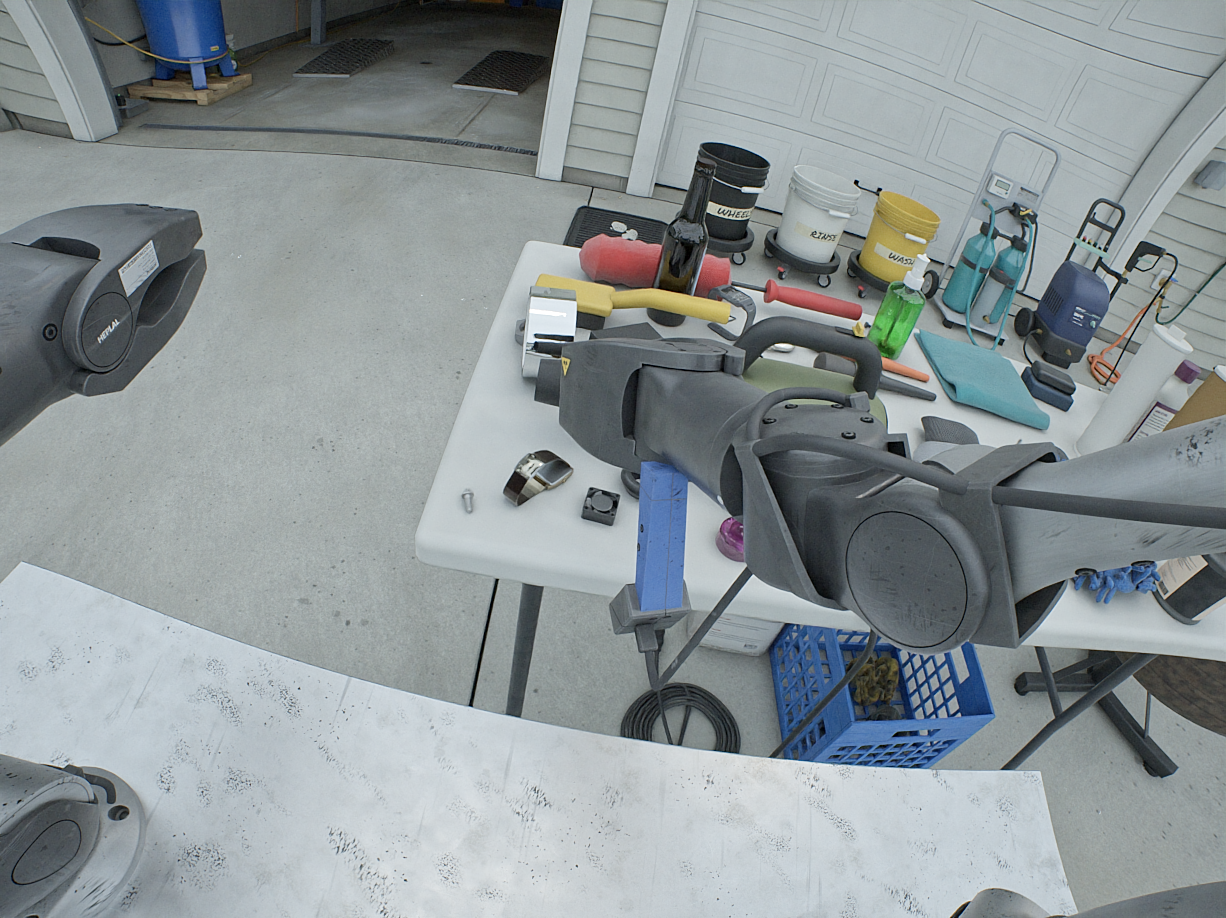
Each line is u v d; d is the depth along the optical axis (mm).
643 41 2619
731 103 2975
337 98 3833
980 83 2690
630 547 599
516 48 5849
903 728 1039
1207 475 137
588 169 3088
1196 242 2893
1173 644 645
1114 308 3258
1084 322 2687
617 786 445
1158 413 817
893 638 234
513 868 388
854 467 259
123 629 435
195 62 3421
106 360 261
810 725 1160
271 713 427
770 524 270
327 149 3082
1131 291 3163
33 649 401
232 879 334
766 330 587
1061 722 989
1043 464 203
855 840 435
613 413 430
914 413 853
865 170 3138
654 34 2595
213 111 3472
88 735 370
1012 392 942
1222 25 2410
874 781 474
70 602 436
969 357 989
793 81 2851
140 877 320
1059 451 822
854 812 453
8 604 420
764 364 637
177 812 353
